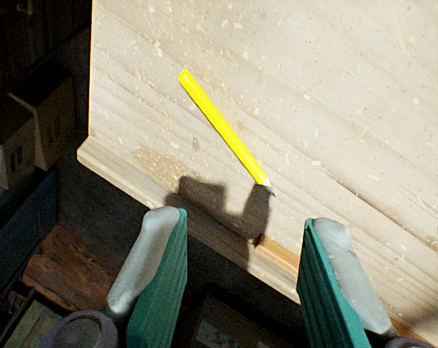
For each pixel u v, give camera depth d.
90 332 0.056
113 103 0.203
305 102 0.153
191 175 0.218
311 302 0.085
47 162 1.684
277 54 0.143
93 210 2.408
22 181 2.169
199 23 0.148
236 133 0.181
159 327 0.069
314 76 0.143
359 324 0.062
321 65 0.139
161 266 0.075
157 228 0.087
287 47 0.139
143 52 0.170
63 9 0.782
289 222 0.211
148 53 0.169
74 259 3.273
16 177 1.558
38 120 1.446
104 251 2.828
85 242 2.868
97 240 2.734
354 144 0.157
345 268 0.075
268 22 0.136
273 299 2.226
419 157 0.148
